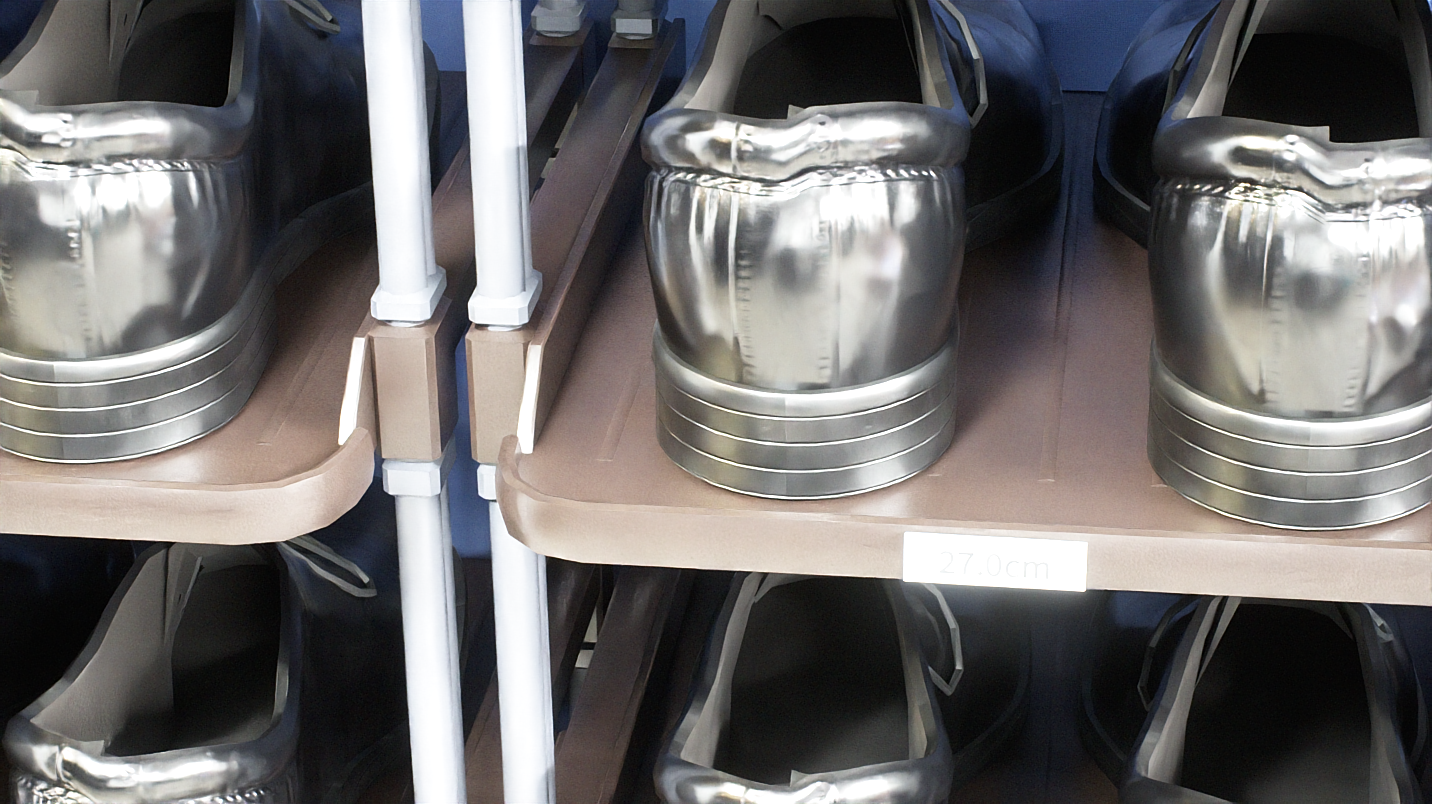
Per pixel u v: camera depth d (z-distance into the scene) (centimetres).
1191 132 76.7
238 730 102.7
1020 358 87.6
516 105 82.2
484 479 86.2
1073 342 88.5
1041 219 96.3
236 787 88.7
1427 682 107.9
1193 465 79.5
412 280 84.2
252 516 81.0
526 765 90.1
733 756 100.5
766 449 79.9
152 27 97.3
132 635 96.8
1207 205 76.5
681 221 78.5
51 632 106.4
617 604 109.3
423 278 84.5
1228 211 76.1
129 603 95.9
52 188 79.5
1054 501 80.2
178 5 95.2
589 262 90.4
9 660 104.6
